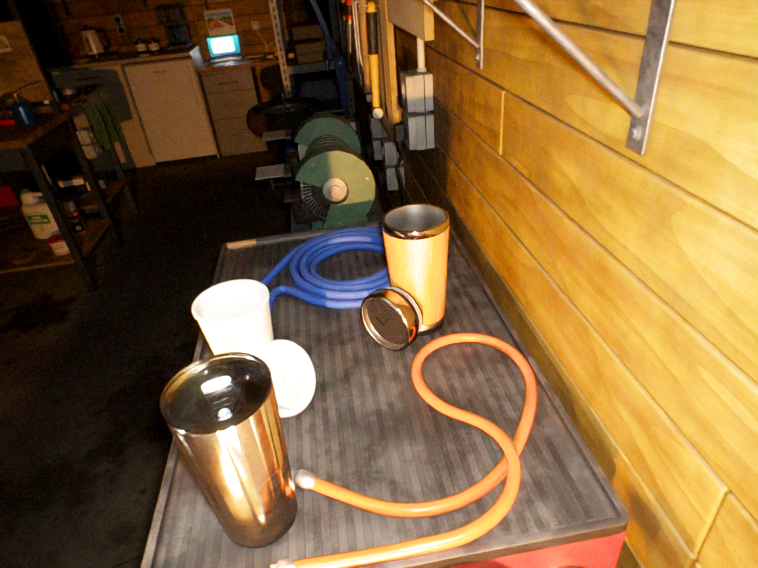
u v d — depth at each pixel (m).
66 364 2.304
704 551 0.421
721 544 0.398
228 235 3.293
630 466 0.521
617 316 0.500
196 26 4.602
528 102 0.643
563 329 0.627
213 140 4.605
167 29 4.308
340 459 0.560
